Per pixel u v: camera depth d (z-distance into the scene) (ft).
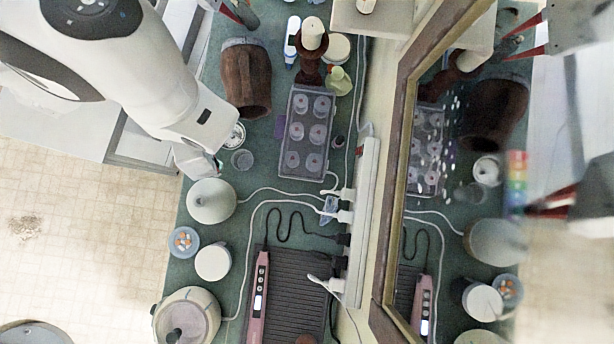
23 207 5.372
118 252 5.297
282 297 2.619
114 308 5.202
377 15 1.615
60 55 0.895
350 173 2.748
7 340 5.006
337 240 2.078
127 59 0.858
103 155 3.339
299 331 2.596
